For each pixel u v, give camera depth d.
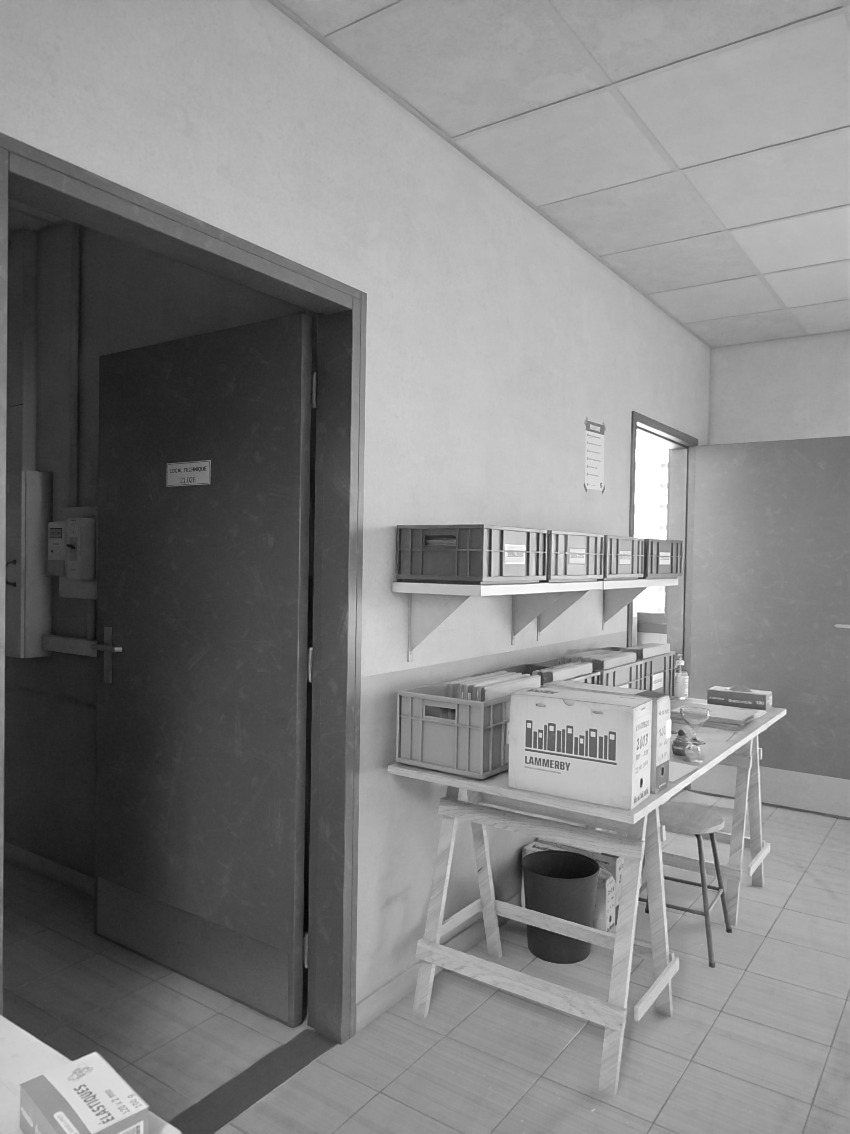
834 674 4.361
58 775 3.341
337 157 2.173
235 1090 2.062
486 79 2.264
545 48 2.122
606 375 3.715
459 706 2.272
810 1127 1.967
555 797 2.099
